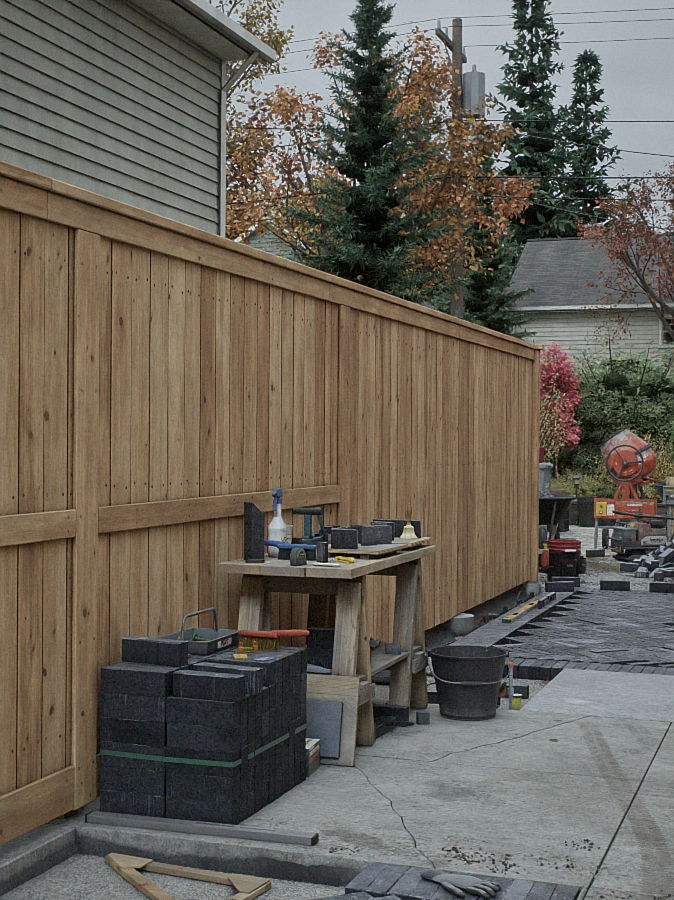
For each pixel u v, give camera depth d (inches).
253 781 174.83
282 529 218.36
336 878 157.34
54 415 166.38
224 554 214.99
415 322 314.41
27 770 161.41
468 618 355.25
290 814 175.16
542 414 834.03
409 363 312.48
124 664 177.80
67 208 167.61
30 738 161.96
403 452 308.36
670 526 614.66
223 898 152.82
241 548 221.40
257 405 227.20
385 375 295.09
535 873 152.36
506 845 162.74
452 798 183.75
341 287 264.99
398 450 304.70
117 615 182.02
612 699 254.07
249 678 174.18
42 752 164.47
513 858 157.73
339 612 207.12
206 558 208.56
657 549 532.21
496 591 400.93
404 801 182.05
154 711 172.31
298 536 245.85
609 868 154.14
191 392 203.09
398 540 237.34
